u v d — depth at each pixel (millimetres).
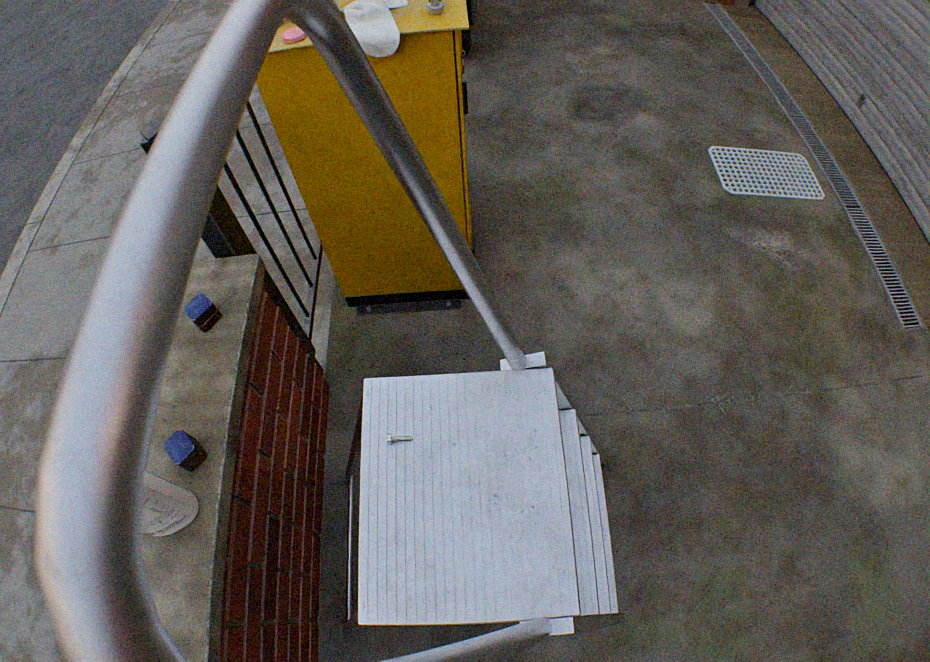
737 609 1120
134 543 90
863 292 1561
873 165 1892
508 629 368
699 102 2112
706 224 1745
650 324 1555
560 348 1535
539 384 643
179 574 666
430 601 523
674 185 1847
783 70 2267
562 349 1533
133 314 104
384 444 616
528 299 1628
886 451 1273
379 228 1325
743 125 2025
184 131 133
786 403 1388
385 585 533
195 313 841
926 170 1598
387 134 325
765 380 1432
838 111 2092
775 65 2290
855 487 1235
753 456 1320
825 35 2073
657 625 1127
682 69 2252
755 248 1681
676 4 2629
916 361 1408
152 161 126
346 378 1529
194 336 874
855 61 1896
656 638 1111
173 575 665
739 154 1929
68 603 75
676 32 2446
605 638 1125
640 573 1198
